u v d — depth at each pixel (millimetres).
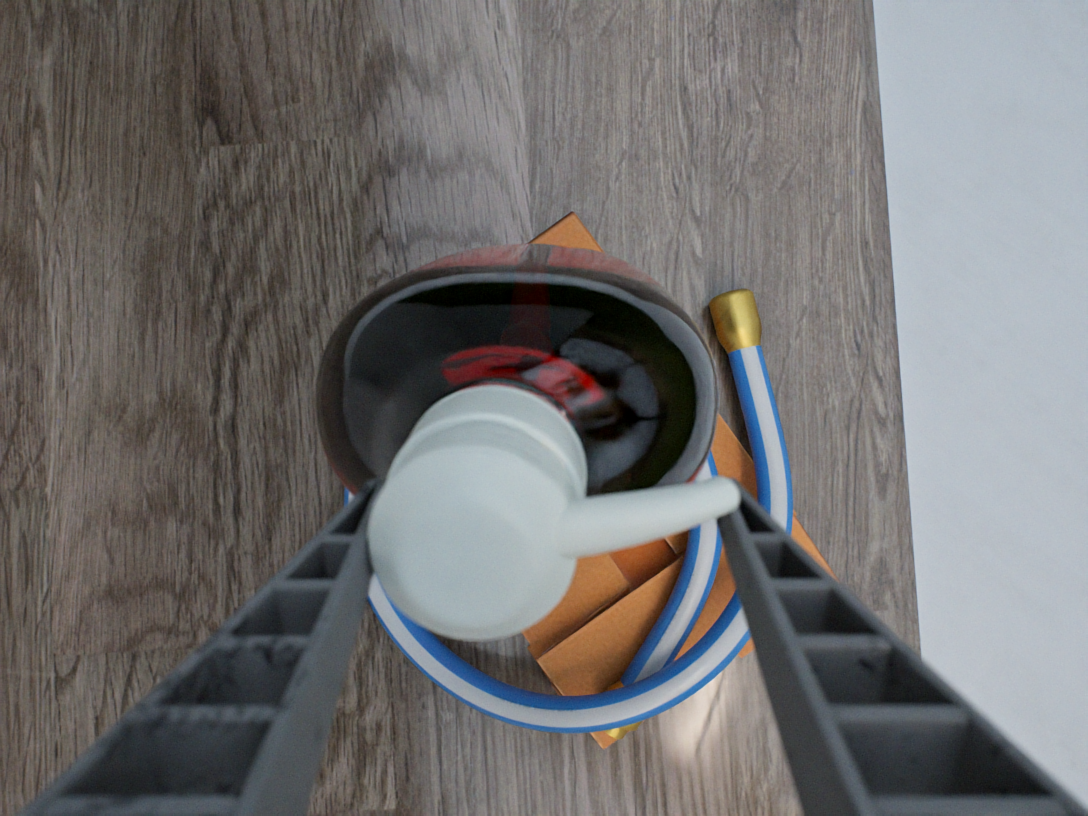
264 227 434
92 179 437
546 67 432
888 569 419
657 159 429
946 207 425
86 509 432
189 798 85
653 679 377
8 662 431
